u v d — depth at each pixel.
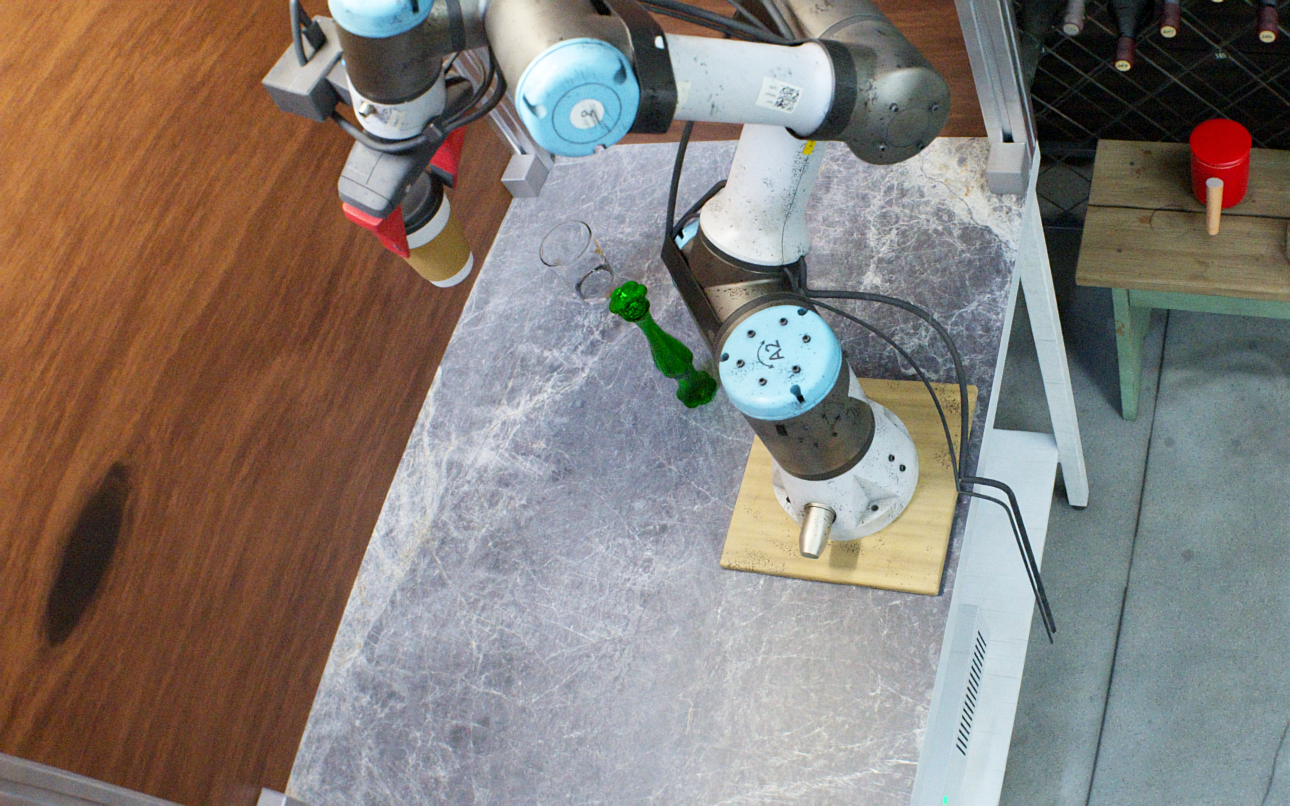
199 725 0.862
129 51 0.734
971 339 1.009
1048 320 1.343
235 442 0.896
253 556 0.925
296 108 0.659
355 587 1.057
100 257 0.737
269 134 0.894
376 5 0.533
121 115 0.737
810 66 0.621
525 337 1.152
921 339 1.023
